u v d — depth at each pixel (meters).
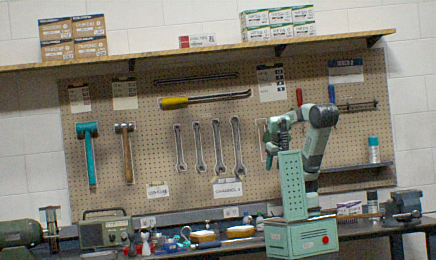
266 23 5.582
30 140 5.631
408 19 5.921
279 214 5.828
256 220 5.564
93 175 5.607
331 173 5.847
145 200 5.701
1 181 5.611
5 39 5.606
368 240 5.901
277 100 5.799
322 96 5.835
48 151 5.645
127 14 5.697
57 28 5.436
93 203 5.662
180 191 5.728
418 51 5.931
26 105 5.626
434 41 5.944
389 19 5.905
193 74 5.731
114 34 5.688
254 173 5.785
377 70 5.878
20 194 5.626
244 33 5.629
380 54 5.879
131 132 5.687
